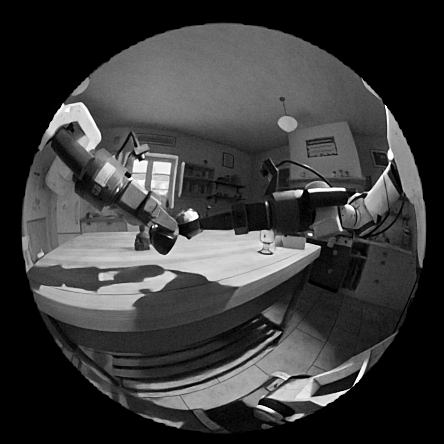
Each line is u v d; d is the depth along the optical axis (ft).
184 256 1.368
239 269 1.148
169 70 1.855
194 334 0.920
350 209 0.726
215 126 7.059
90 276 0.557
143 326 0.504
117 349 0.473
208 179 8.695
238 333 2.418
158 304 0.568
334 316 2.815
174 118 5.777
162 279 0.838
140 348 0.616
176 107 4.719
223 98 4.248
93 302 0.360
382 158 1.972
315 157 5.347
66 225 2.891
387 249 1.929
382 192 0.441
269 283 1.095
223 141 9.253
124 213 0.558
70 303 0.218
